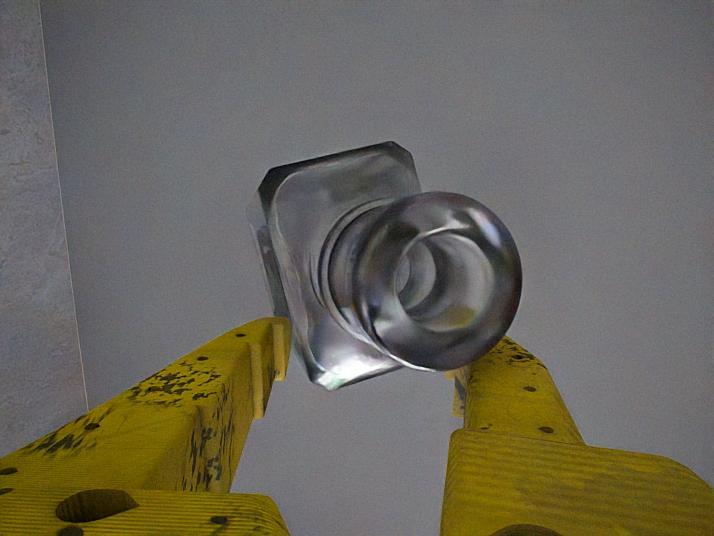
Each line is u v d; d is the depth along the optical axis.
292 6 0.254
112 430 0.060
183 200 0.307
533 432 0.061
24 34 0.310
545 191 0.229
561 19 0.211
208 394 0.068
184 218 0.310
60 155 0.338
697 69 0.197
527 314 0.245
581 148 0.219
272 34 0.261
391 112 0.247
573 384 0.244
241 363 0.079
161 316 0.336
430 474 0.286
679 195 0.209
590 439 0.247
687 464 0.232
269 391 0.093
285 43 0.260
